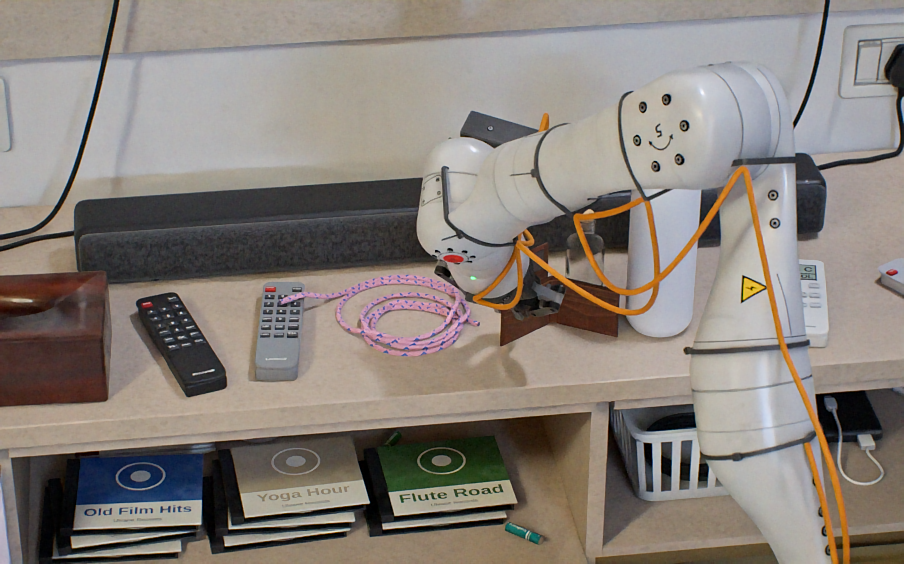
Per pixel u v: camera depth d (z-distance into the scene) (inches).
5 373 86.62
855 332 92.14
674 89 67.14
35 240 98.02
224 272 95.06
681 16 100.20
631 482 98.35
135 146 100.64
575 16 99.47
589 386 89.10
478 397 88.63
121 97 99.36
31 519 96.78
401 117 101.77
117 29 96.75
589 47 101.34
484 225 76.18
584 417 92.87
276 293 93.15
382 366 89.93
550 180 72.67
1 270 96.07
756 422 67.84
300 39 98.18
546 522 96.71
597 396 89.40
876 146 106.00
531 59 101.23
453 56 100.62
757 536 95.68
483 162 75.85
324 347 91.08
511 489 97.33
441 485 97.56
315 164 102.34
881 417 103.06
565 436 97.56
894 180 102.99
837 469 99.66
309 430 88.86
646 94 68.06
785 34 102.39
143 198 96.07
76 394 87.38
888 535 96.36
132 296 94.33
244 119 100.72
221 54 99.00
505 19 99.07
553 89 102.14
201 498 96.05
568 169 71.67
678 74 67.46
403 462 98.97
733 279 69.04
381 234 95.16
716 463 68.88
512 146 74.78
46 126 99.55
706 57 102.41
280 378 88.93
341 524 95.72
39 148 100.03
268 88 100.13
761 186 69.04
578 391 89.15
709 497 97.90
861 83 104.16
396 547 95.22
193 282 95.29
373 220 94.95
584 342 91.45
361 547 95.21
